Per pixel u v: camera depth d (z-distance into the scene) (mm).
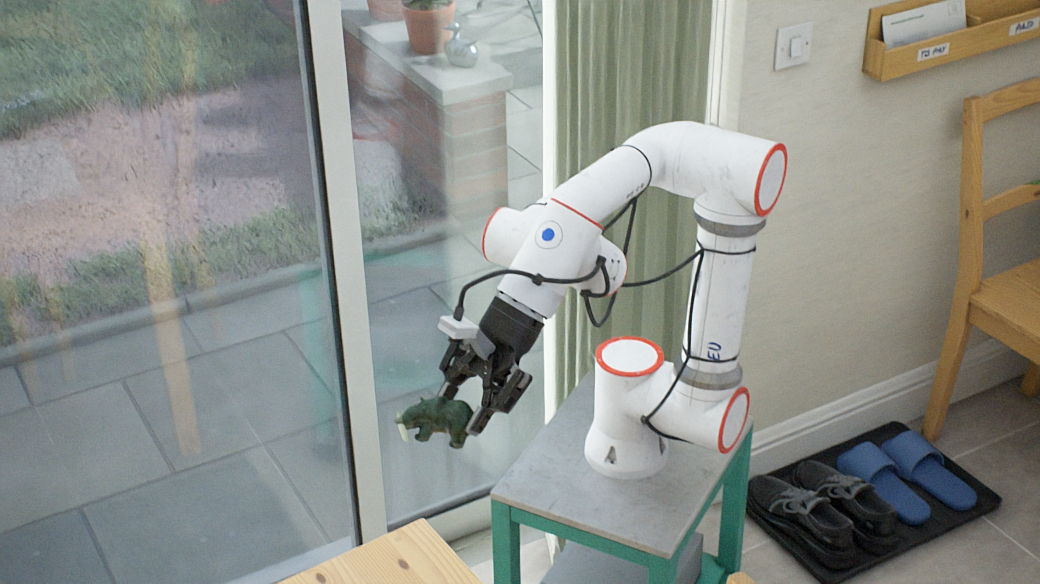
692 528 2328
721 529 2654
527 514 2348
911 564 3007
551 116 2419
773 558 3028
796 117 2769
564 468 2413
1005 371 3554
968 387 3501
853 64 2782
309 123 2426
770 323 3021
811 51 2705
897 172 3005
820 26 2686
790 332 3070
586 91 2444
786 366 3119
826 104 2795
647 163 2102
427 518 3009
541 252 1726
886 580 2967
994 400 3505
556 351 2776
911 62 2779
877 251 3095
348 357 2633
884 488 3179
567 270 1733
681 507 2322
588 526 2289
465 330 1687
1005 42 2897
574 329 2692
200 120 4665
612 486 2370
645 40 2478
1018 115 3127
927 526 3102
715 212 2109
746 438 2519
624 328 2795
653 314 2847
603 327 2771
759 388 3105
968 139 2971
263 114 4709
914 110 2940
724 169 2081
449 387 1779
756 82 2668
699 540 2616
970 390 3512
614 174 2036
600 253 1786
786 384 3149
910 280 3206
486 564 3023
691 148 2109
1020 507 3161
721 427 2227
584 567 2558
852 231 3019
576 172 2506
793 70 2704
